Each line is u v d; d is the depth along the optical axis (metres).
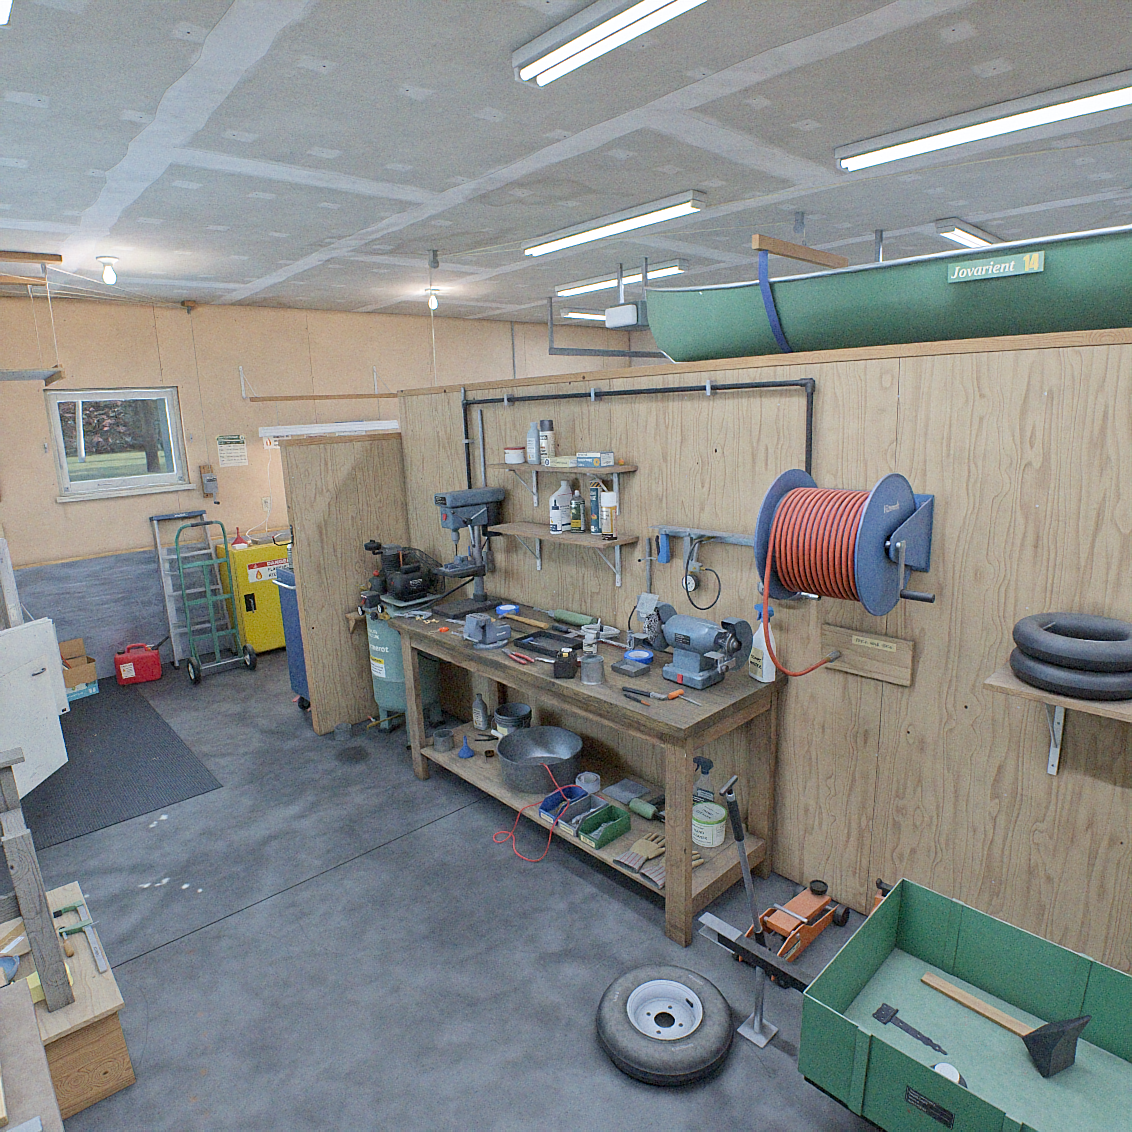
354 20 1.659
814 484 2.286
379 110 2.185
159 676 5.262
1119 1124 1.423
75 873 2.934
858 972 1.800
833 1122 1.776
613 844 2.755
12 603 4.603
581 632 3.112
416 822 3.279
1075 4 1.631
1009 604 2.016
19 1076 1.039
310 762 3.895
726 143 2.590
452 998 2.252
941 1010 1.757
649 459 2.925
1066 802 1.981
